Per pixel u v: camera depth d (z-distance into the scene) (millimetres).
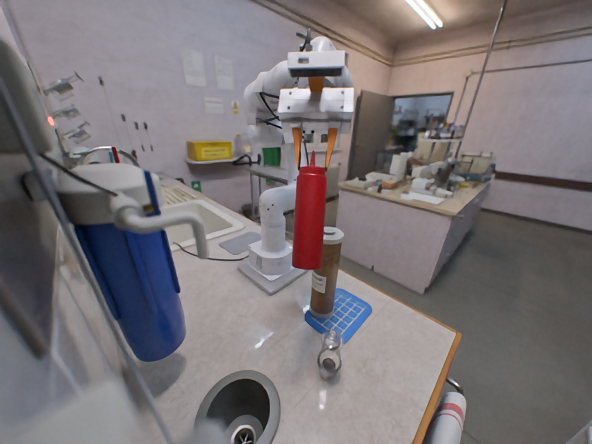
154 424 371
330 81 388
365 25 3537
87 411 77
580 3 2765
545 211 3505
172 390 419
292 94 388
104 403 79
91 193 247
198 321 567
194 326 553
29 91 181
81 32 1581
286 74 456
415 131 6728
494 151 3741
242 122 2645
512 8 2944
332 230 506
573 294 1999
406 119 5969
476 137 3858
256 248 739
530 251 2712
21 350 128
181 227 1389
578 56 2906
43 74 1524
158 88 1987
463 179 2506
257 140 591
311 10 2818
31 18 1422
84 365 228
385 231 2009
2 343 114
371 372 462
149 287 327
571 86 3009
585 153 3078
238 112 2569
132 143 1981
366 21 3436
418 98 6439
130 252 299
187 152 2324
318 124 397
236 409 460
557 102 3130
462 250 2681
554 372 1335
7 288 123
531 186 3541
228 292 669
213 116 2392
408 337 543
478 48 3544
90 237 276
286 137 631
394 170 2270
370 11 3141
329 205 4081
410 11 3105
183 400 405
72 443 69
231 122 2552
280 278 714
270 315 593
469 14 3130
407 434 370
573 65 2953
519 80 3327
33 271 168
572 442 904
